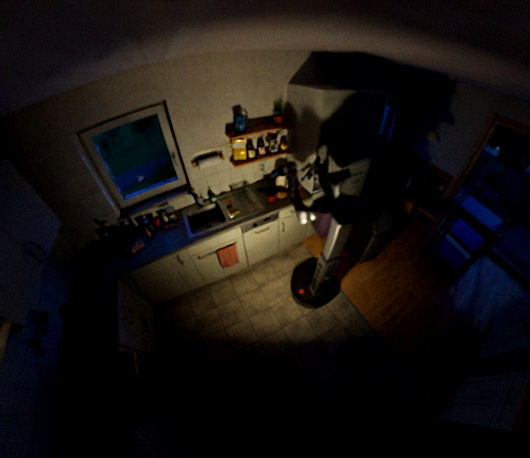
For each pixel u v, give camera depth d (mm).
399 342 1734
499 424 609
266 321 2074
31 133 897
